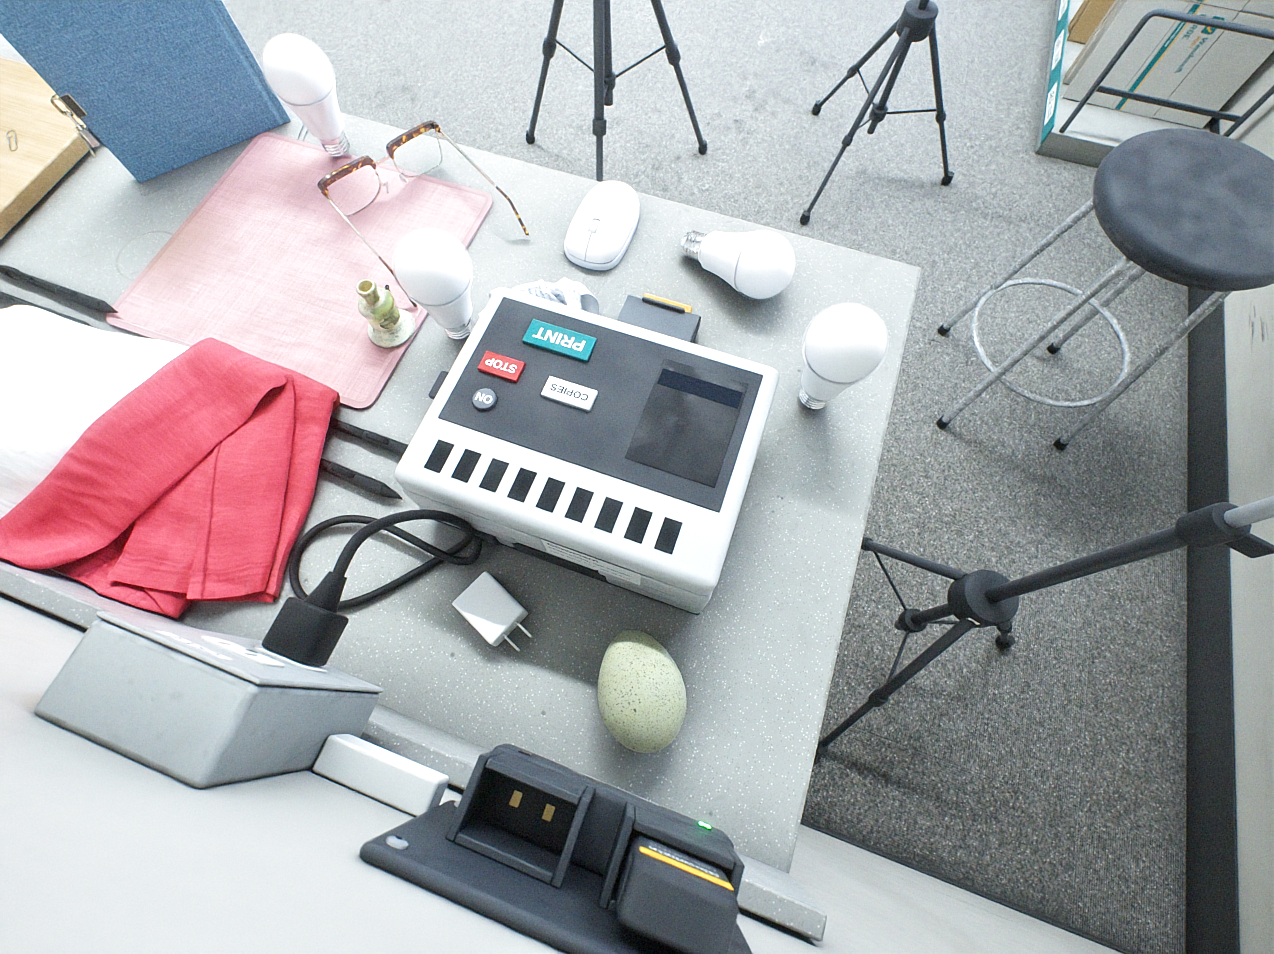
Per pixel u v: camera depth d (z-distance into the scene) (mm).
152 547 445
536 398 404
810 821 1140
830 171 1607
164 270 567
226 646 247
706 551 364
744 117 1880
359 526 473
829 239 1689
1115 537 1353
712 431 393
